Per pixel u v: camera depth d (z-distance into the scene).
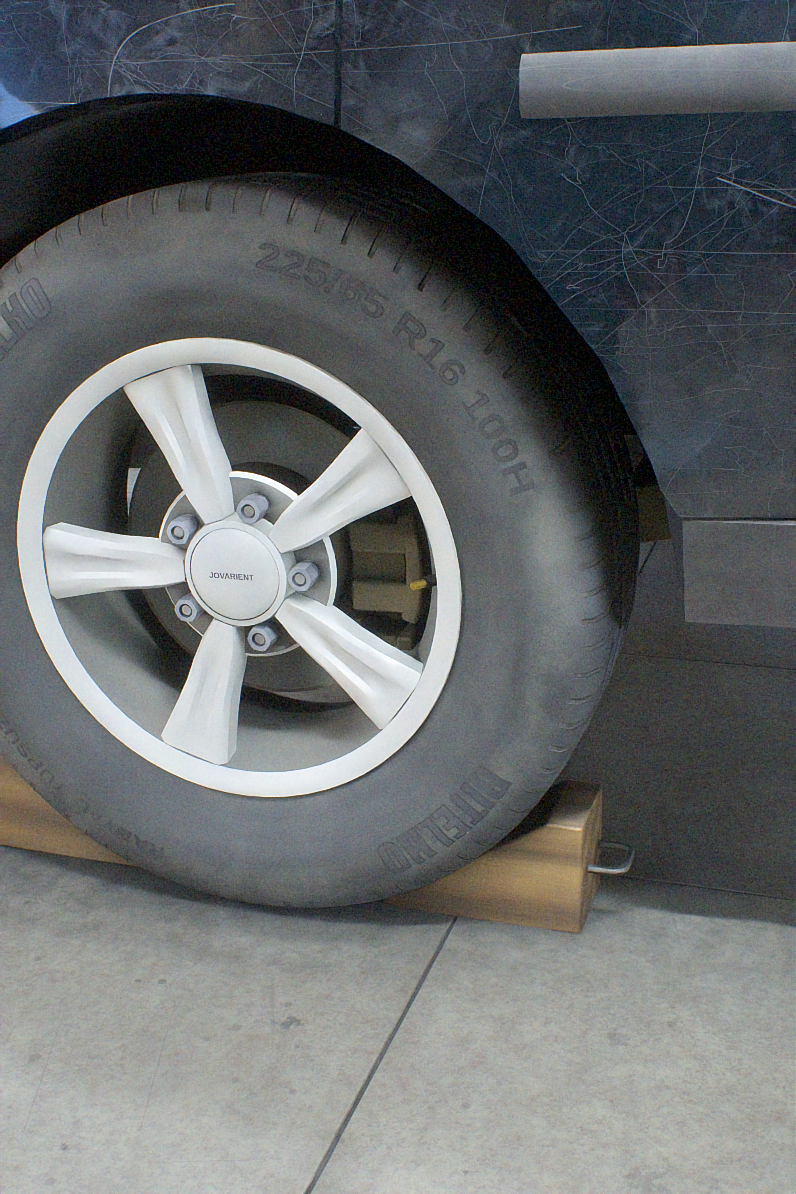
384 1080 1.200
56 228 1.281
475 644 1.275
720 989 1.306
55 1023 1.283
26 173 1.352
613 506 1.262
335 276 1.187
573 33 1.029
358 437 1.261
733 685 1.945
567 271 1.072
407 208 1.288
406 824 1.341
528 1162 1.104
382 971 1.347
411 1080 1.199
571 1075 1.200
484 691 1.277
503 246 1.454
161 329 1.272
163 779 1.433
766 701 1.894
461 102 1.062
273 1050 1.241
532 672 1.251
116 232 1.243
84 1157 1.120
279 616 1.350
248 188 1.219
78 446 1.370
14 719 1.443
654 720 1.848
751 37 0.993
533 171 1.060
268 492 1.334
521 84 1.043
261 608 1.348
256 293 1.214
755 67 0.991
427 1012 1.286
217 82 1.111
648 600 2.262
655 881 1.486
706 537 1.133
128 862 1.539
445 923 1.421
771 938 1.380
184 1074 1.213
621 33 1.019
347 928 1.417
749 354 1.063
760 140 1.011
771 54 0.986
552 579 1.218
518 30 1.041
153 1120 1.160
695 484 1.115
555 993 1.308
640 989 1.310
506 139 1.059
